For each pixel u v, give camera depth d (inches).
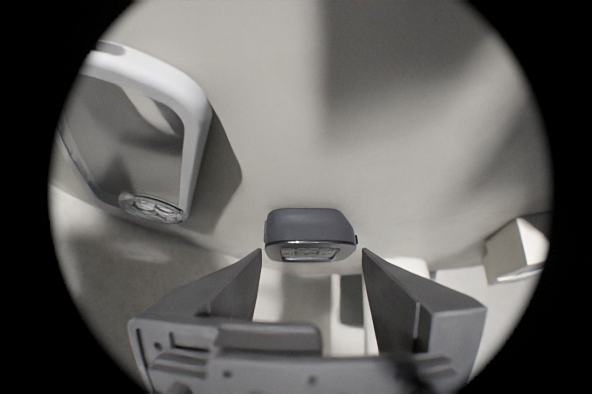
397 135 3.90
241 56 2.75
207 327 2.30
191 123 3.23
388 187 5.58
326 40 2.52
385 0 2.07
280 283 21.03
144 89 2.67
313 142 4.20
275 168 5.07
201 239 11.47
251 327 2.35
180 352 2.21
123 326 8.41
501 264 8.08
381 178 5.22
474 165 4.51
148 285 9.97
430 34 2.32
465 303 2.58
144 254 10.09
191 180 4.83
